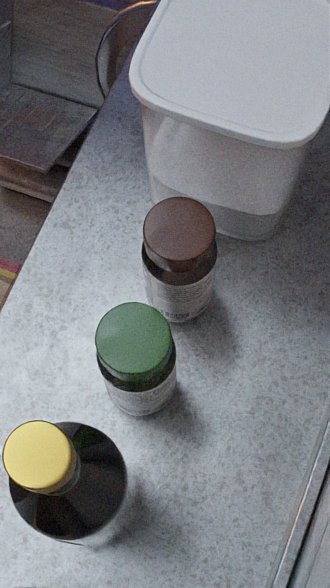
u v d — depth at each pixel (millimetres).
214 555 533
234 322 599
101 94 1260
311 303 604
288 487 551
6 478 554
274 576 496
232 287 609
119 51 1196
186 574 528
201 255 489
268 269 615
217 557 533
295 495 549
